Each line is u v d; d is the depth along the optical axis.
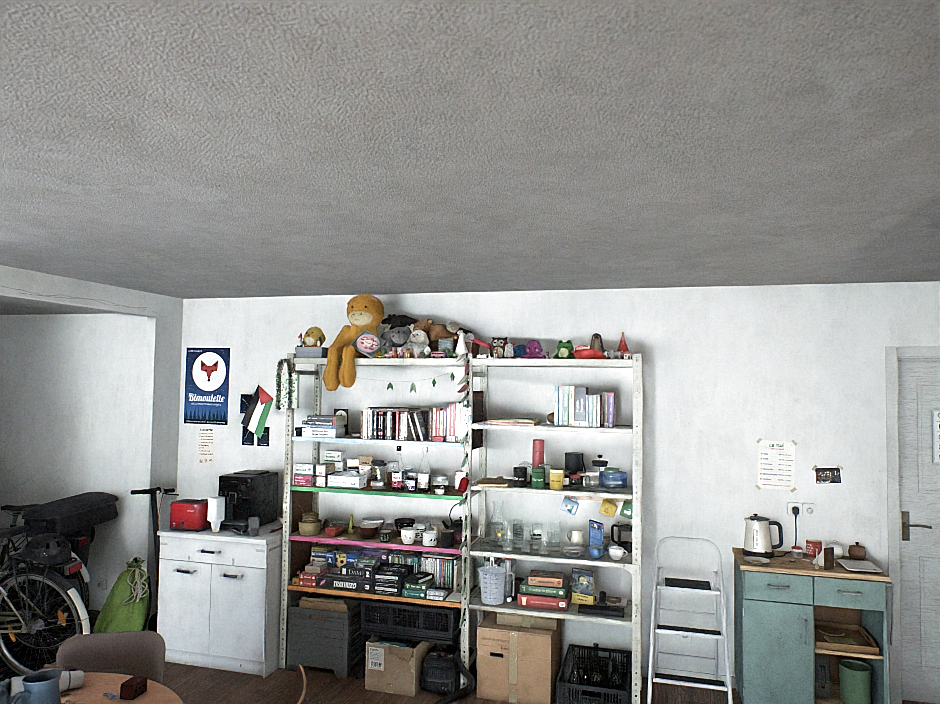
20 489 5.366
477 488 4.067
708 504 4.267
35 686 2.041
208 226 2.840
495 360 4.074
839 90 1.463
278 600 4.366
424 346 4.265
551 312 4.591
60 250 3.420
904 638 4.038
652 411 4.384
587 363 3.927
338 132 1.751
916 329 4.005
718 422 4.274
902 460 4.086
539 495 4.554
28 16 1.211
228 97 1.544
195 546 4.375
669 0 1.132
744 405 4.238
